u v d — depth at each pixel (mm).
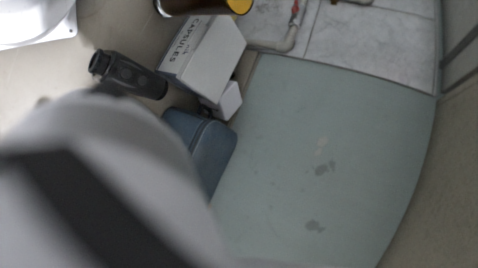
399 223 246
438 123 222
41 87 150
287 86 410
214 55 276
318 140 357
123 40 219
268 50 441
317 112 368
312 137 364
